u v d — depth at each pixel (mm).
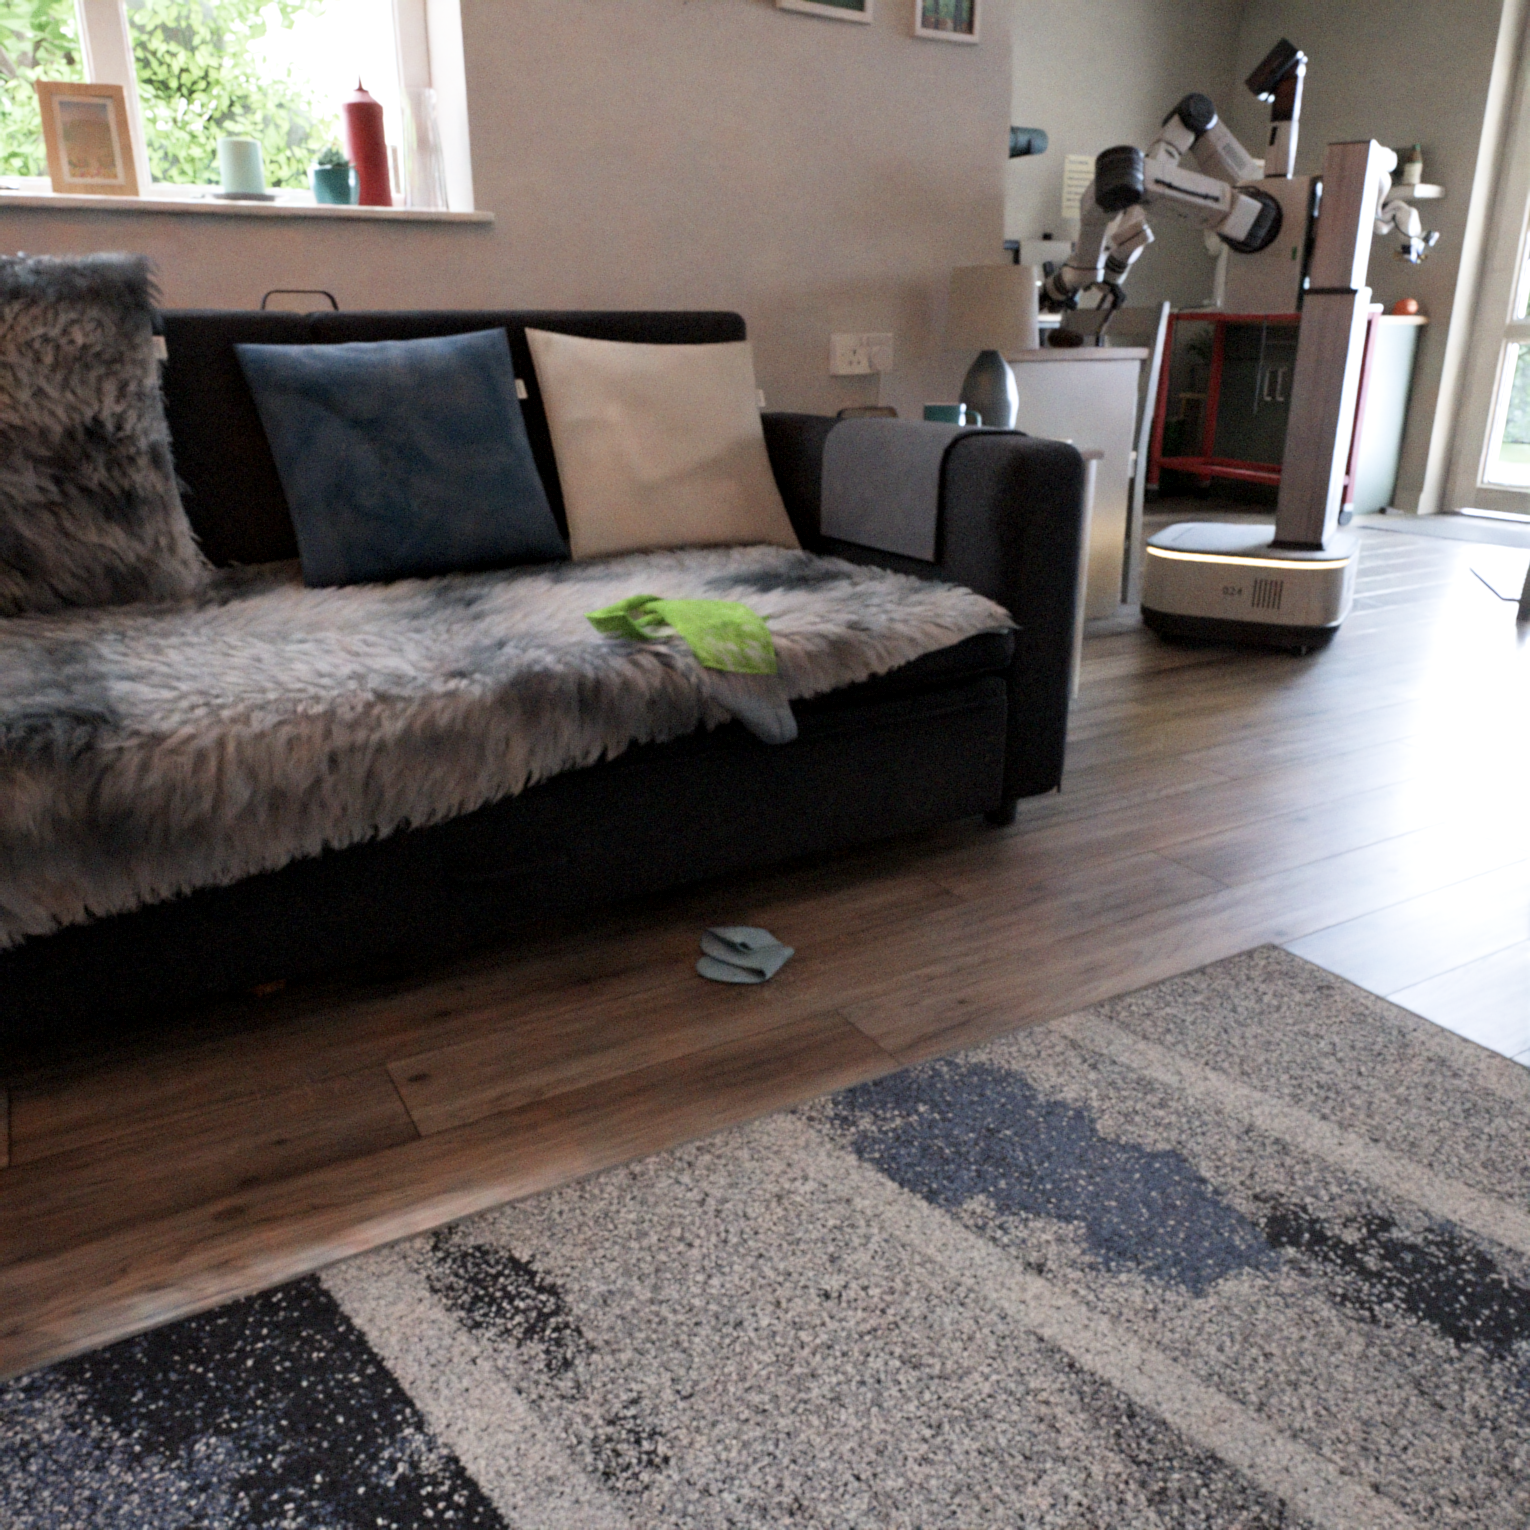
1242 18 5920
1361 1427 939
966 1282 1084
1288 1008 1516
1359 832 2074
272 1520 870
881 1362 1000
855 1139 1275
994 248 2871
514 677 1480
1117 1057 1416
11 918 1257
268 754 1333
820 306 2692
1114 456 3473
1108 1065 1401
